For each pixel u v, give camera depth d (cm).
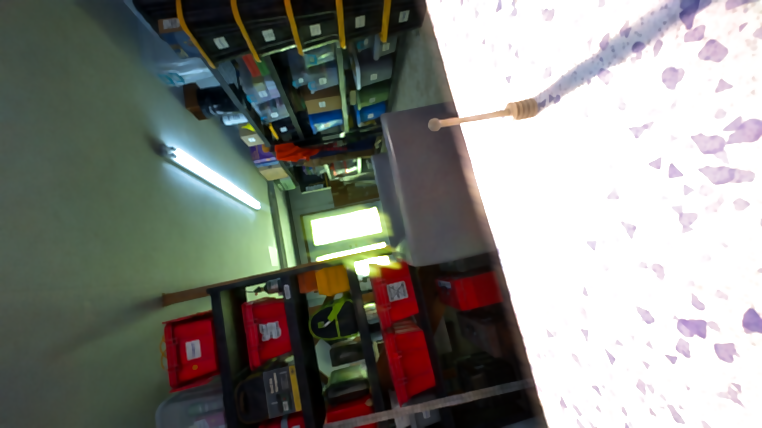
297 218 763.1
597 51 22.7
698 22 16.5
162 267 241.7
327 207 773.4
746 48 14.9
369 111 425.8
